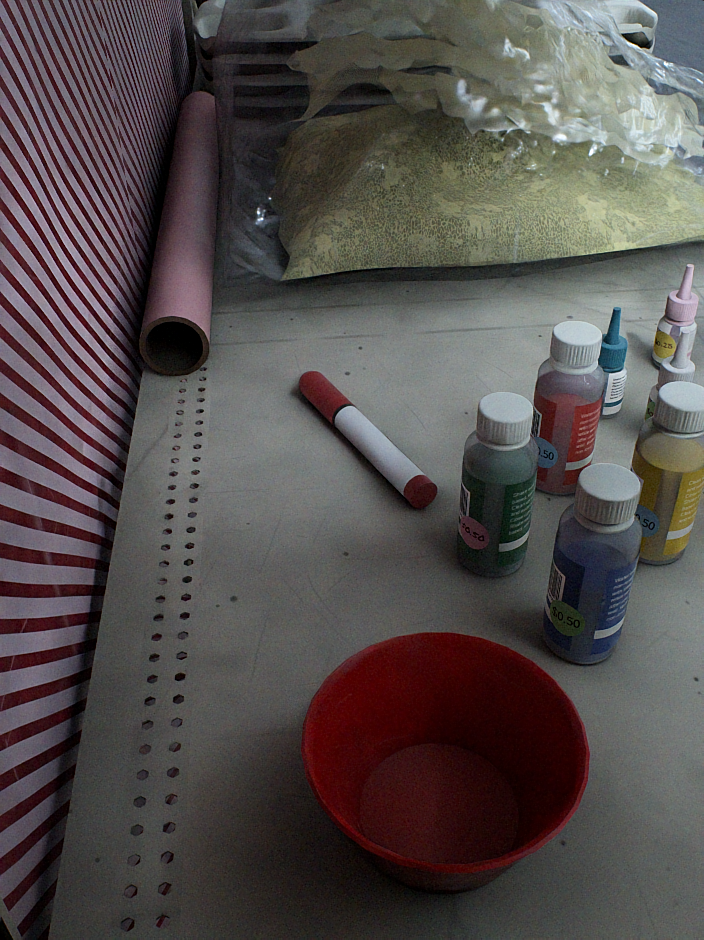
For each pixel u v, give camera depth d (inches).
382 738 15.13
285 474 21.47
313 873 13.88
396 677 14.98
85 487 19.16
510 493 17.27
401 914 13.36
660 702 16.21
